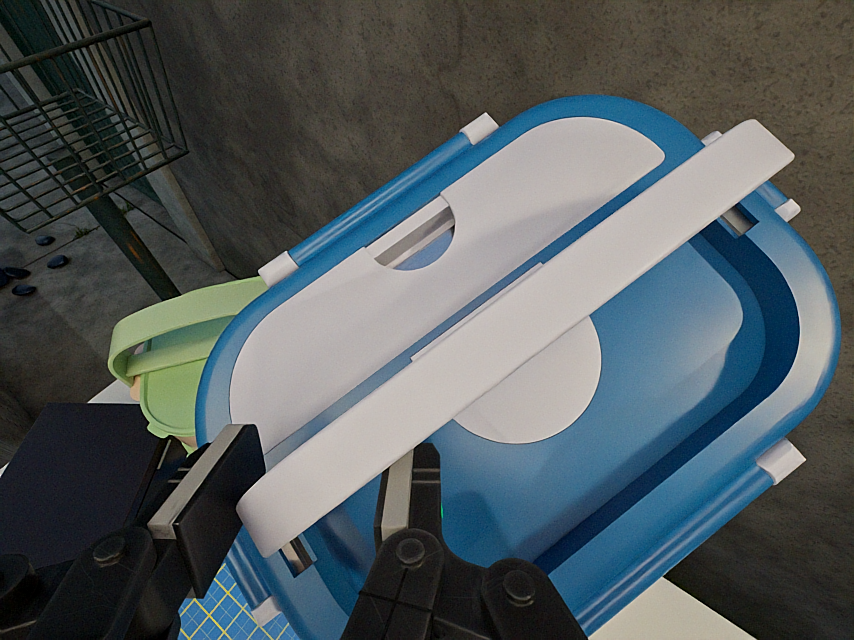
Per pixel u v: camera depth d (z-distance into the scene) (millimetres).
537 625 62
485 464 136
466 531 133
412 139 713
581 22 452
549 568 134
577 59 478
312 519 87
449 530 133
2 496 426
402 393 89
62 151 922
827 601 850
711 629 443
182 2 850
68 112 1010
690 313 143
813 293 143
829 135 391
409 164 757
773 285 151
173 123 1260
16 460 448
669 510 132
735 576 1002
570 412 137
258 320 154
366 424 89
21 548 396
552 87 516
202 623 442
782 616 992
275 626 441
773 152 99
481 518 133
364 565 149
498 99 569
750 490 136
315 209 1076
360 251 157
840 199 417
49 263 1958
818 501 691
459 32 541
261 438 145
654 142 159
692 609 453
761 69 390
